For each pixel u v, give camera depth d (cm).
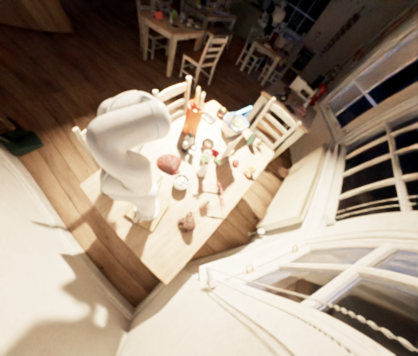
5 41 187.9
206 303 46.9
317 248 74.7
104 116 25.8
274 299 33.1
